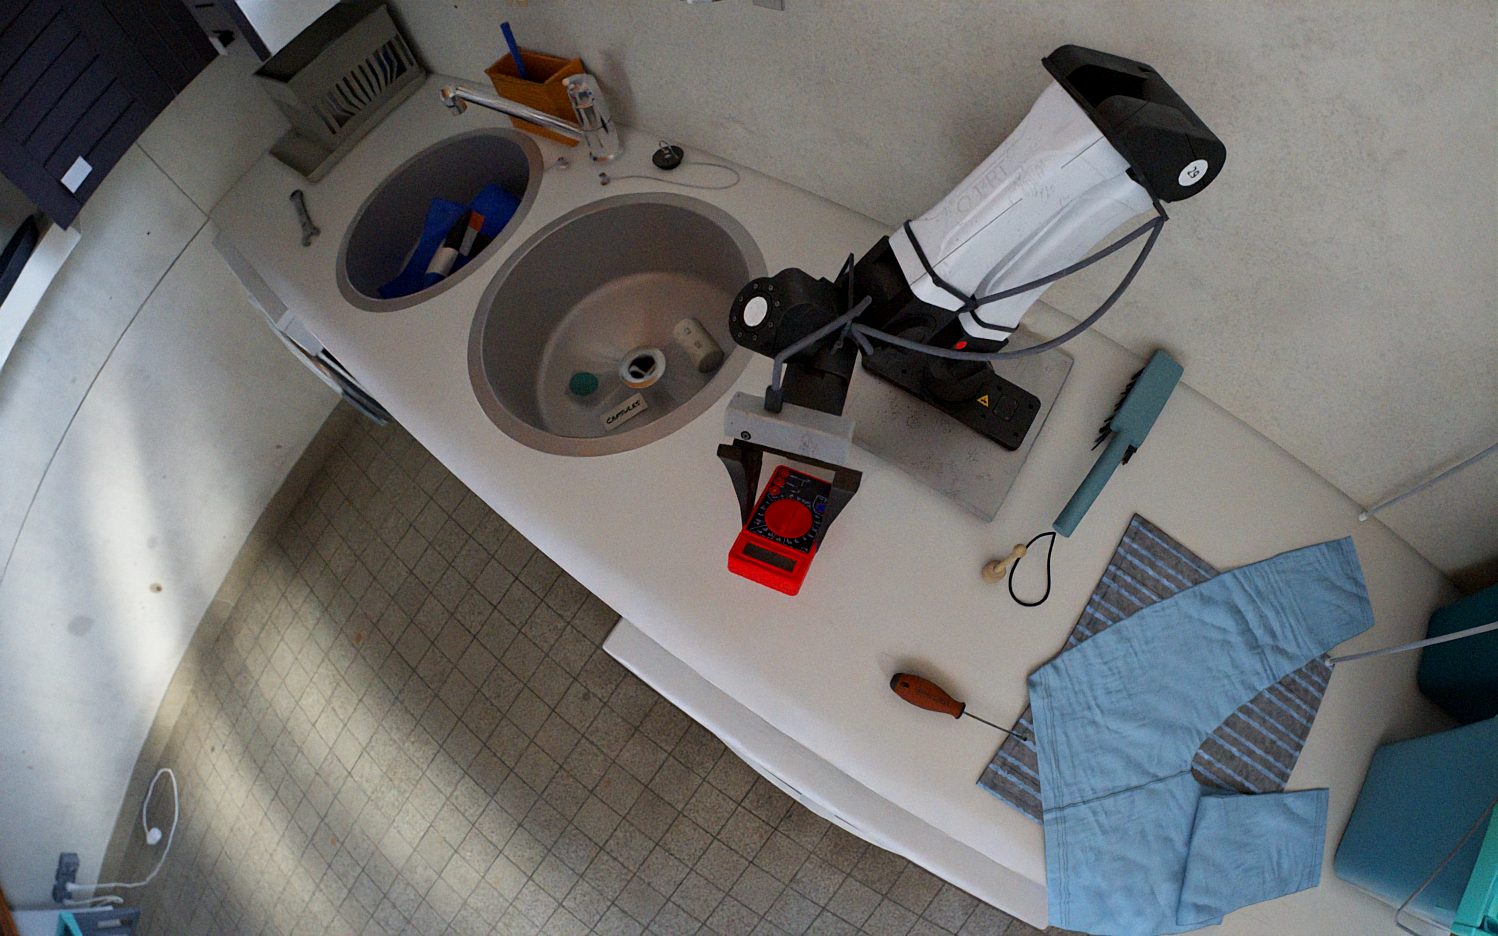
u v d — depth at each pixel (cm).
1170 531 60.4
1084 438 65.2
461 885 125.5
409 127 100.2
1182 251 52.6
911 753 54.7
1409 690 49.0
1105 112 31.0
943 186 66.6
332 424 173.0
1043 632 57.9
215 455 135.2
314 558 163.3
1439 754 35.9
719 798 133.2
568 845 129.8
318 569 161.8
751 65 66.1
